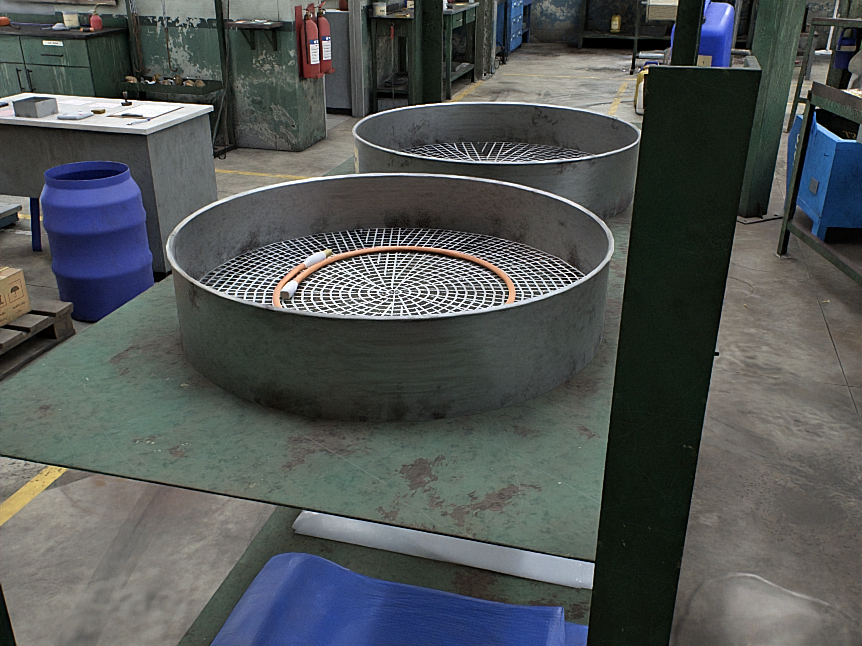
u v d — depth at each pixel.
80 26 6.529
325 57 6.551
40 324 3.356
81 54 6.162
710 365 0.361
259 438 0.525
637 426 0.382
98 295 3.634
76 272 3.587
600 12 12.838
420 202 0.830
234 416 0.549
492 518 0.454
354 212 0.829
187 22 6.400
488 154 1.199
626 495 0.398
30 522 2.444
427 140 1.169
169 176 4.000
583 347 0.603
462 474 0.491
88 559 2.300
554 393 0.579
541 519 0.454
